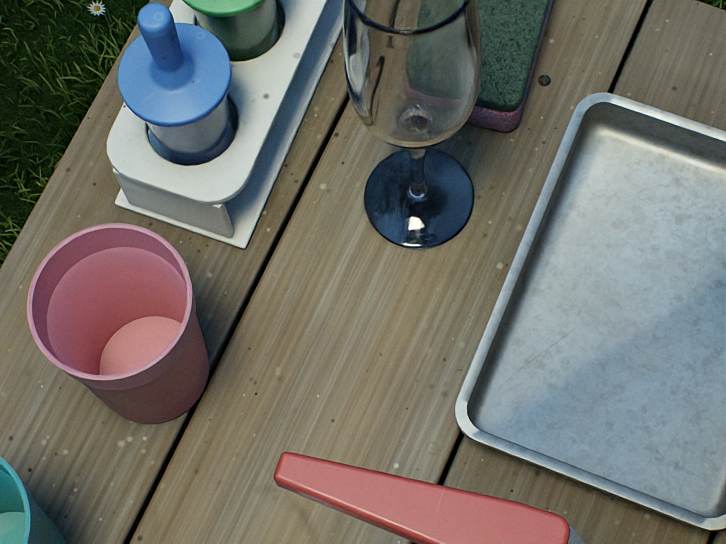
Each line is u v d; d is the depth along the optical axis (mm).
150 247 672
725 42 794
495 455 722
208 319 756
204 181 725
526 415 727
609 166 771
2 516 719
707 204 760
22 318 762
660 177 767
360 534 713
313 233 769
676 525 705
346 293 756
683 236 755
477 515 454
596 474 714
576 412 726
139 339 747
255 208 771
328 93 797
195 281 763
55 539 682
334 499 458
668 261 750
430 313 750
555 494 714
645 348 735
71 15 1703
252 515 719
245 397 740
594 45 798
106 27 1713
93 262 682
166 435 736
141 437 736
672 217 759
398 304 753
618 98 757
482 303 750
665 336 737
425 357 742
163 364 647
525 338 740
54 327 674
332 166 782
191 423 737
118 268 696
